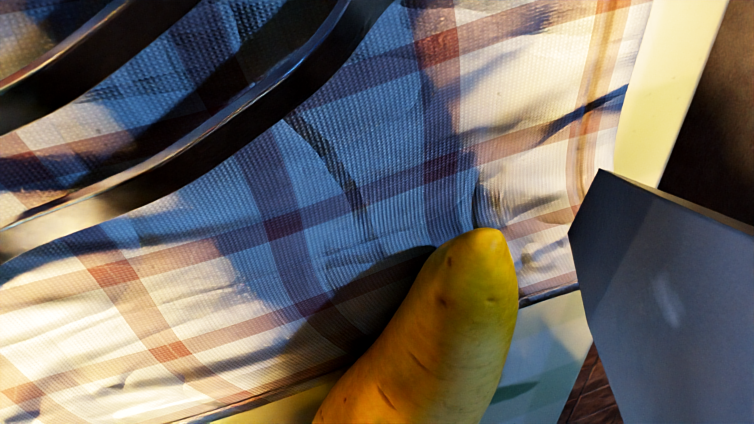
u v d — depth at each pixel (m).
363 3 0.166
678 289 0.087
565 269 0.312
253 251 0.235
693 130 0.854
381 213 0.243
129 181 0.171
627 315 0.094
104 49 0.135
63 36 0.160
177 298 0.239
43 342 0.233
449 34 0.197
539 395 0.410
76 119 0.177
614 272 0.098
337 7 0.164
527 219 0.274
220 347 0.268
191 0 0.135
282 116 0.170
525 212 0.270
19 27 0.154
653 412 0.088
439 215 0.254
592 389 2.948
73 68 0.136
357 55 0.192
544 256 0.298
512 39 0.206
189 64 0.177
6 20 0.152
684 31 0.229
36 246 0.191
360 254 0.255
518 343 0.351
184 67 0.177
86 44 0.133
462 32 0.198
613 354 0.096
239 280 0.243
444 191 0.245
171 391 0.278
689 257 0.086
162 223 0.213
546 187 0.263
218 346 0.267
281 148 0.207
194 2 0.136
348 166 0.222
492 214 0.264
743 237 0.079
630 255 0.096
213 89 0.185
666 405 0.086
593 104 0.239
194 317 0.250
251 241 0.231
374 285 0.272
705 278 0.083
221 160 0.173
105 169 0.191
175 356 0.262
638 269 0.094
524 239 0.283
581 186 0.270
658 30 0.225
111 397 0.268
